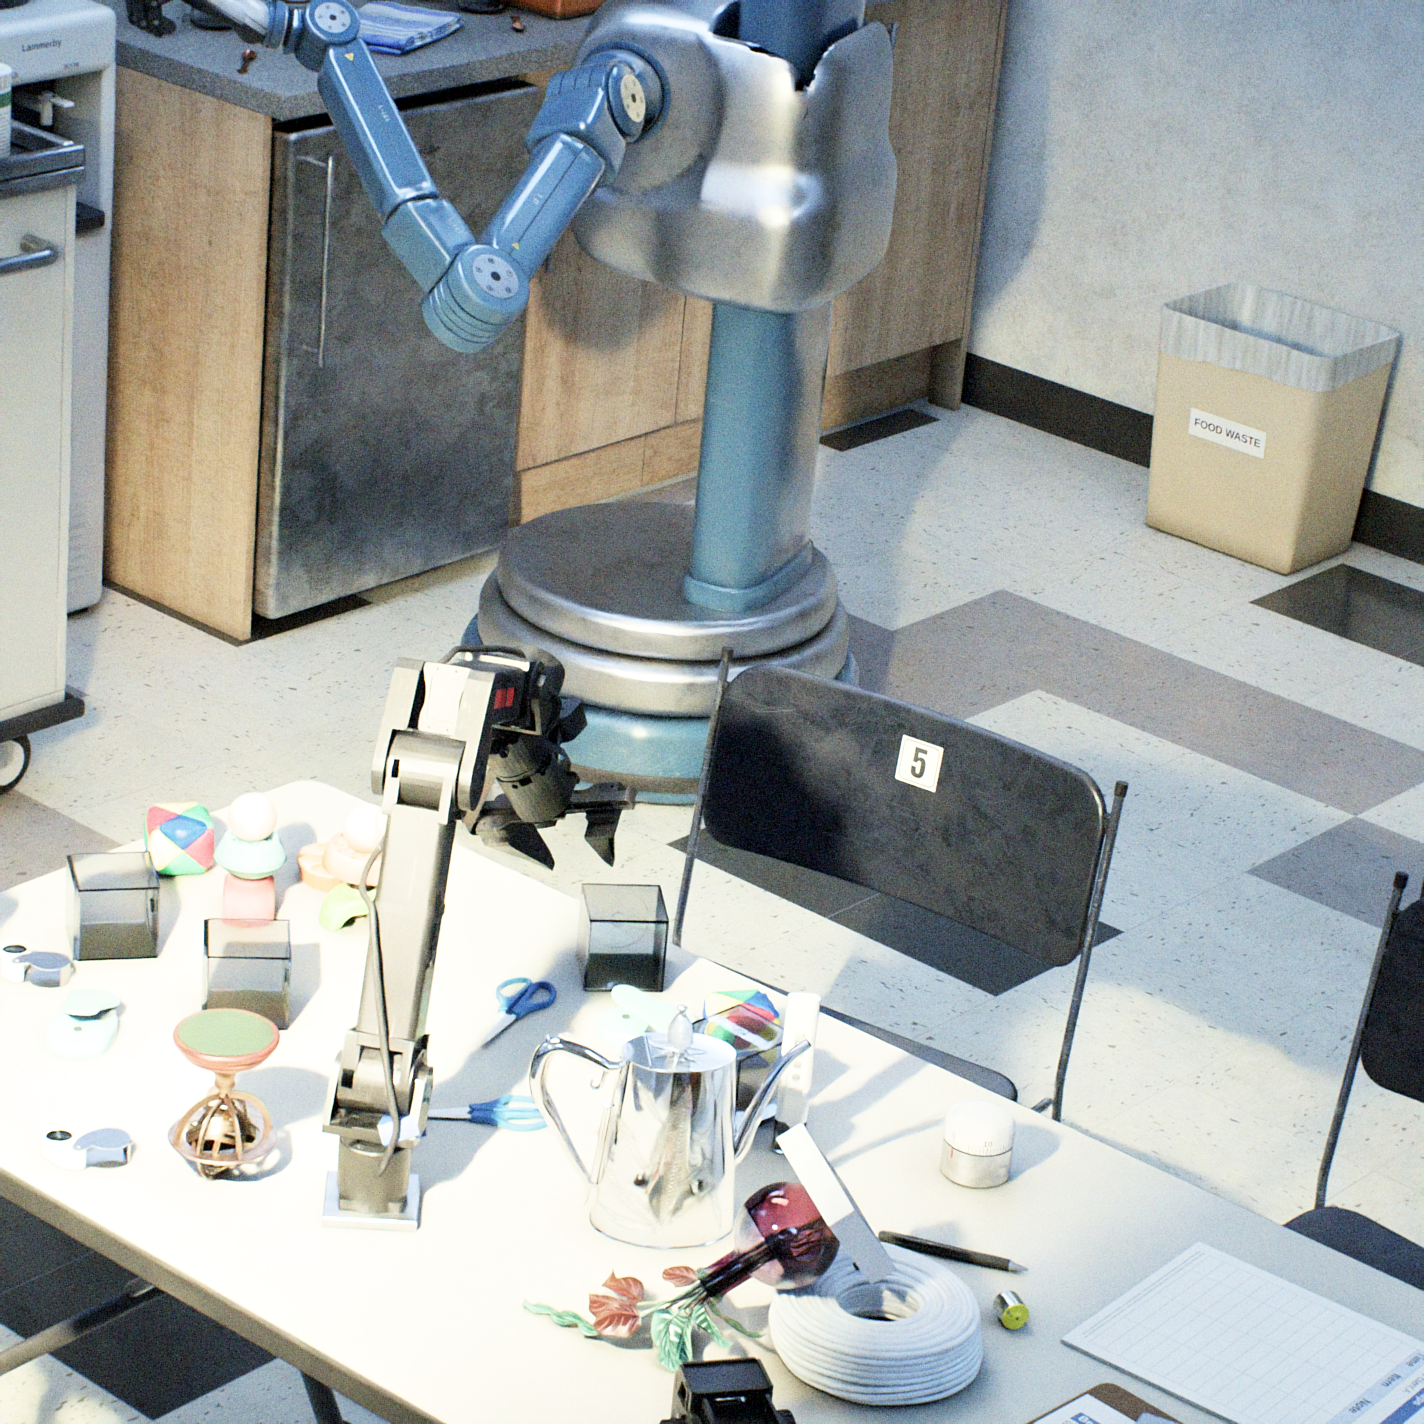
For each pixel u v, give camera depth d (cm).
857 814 431.6
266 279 603.9
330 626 634.7
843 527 696.2
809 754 432.9
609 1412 306.3
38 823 559.5
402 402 630.4
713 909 553.1
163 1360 438.2
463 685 326.9
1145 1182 346.4
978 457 736.2
